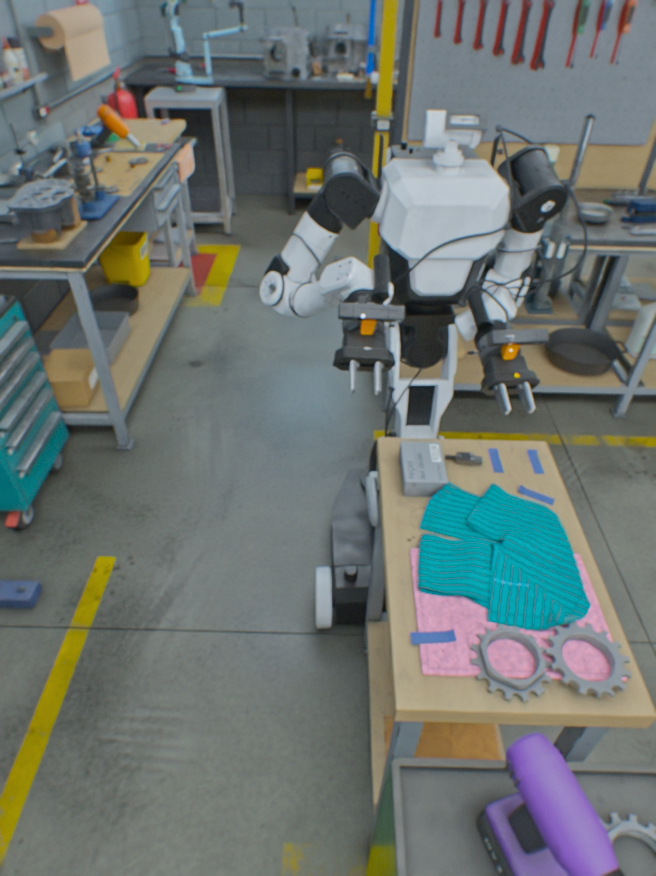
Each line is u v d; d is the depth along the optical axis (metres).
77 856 1.456
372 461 2.121
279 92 4.770
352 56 4.496
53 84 3.177
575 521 1.155
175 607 2.002
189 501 2.381
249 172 5.196
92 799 1.553
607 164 2.635
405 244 1.246
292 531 2.267
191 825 1.510
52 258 2.025
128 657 1.860
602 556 2.196
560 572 1.041
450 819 0.820
